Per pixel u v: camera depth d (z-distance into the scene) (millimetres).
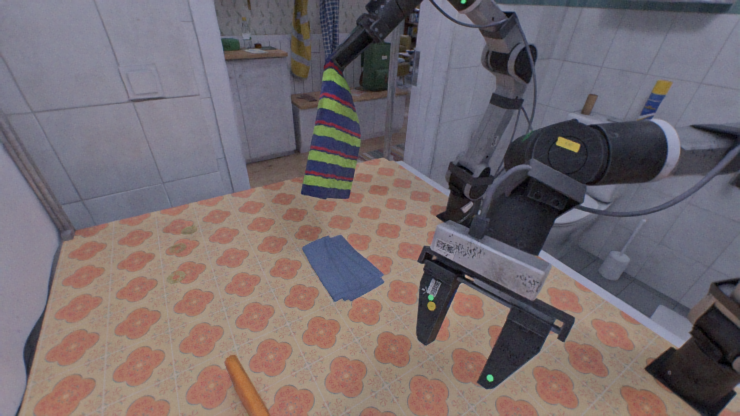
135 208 989
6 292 508
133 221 808
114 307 590
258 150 2742
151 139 922
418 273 691
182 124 948
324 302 617
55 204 707
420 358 528
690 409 475
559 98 1850
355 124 613
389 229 818
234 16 2485
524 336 282
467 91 1568
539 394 486
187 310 590
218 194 1116
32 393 461
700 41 1328
